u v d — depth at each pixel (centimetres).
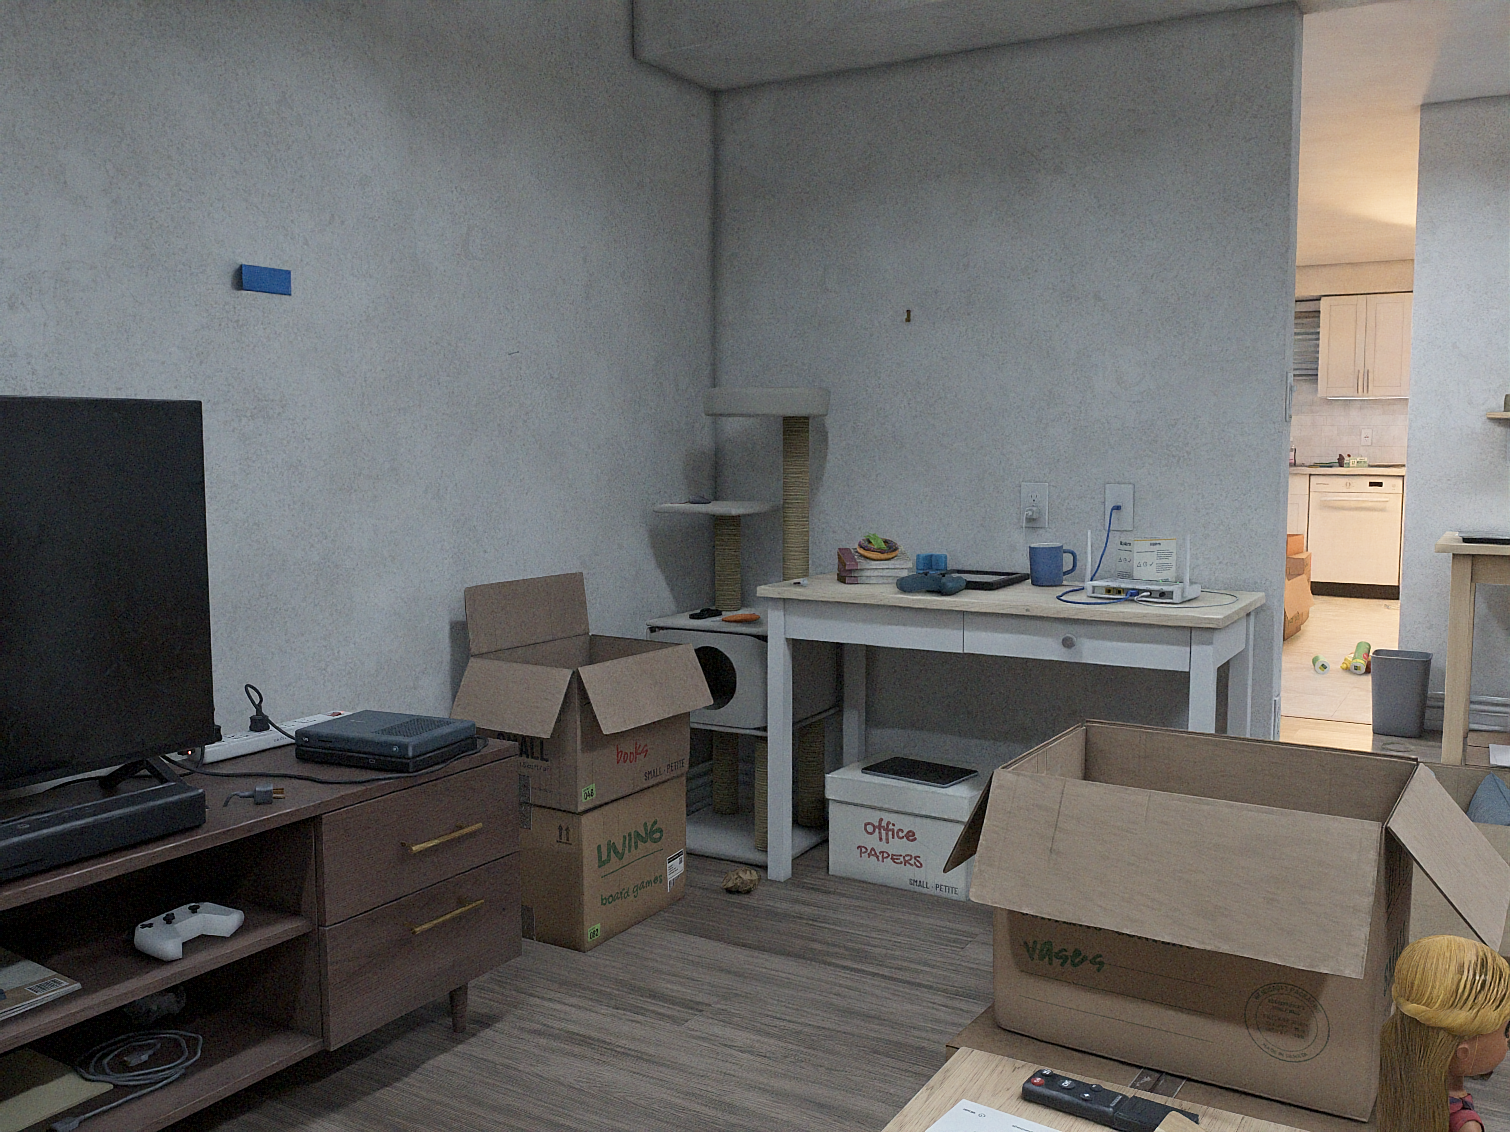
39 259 208.3
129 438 195.8
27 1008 170.4
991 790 147.2
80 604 190.3
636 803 292.4
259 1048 202.2
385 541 275.2
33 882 162.7
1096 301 323.5
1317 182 627.3
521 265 307.7
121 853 174.4
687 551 374.4
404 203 275.1
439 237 284.4
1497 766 426.1
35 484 183.6
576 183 323.7
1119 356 321.7
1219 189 306.5
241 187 240.3
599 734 279.2
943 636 297.0
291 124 249.2
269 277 246.5
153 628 200.8
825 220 360.0
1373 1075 130.7
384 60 268.4
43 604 185.5
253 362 244.5
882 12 304.6
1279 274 301.3
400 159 273.5
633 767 289.9
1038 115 327.2
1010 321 335.3
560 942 281.4
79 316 214.6
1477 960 82.2
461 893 228.8
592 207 329.6
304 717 258.9
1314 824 129.3
